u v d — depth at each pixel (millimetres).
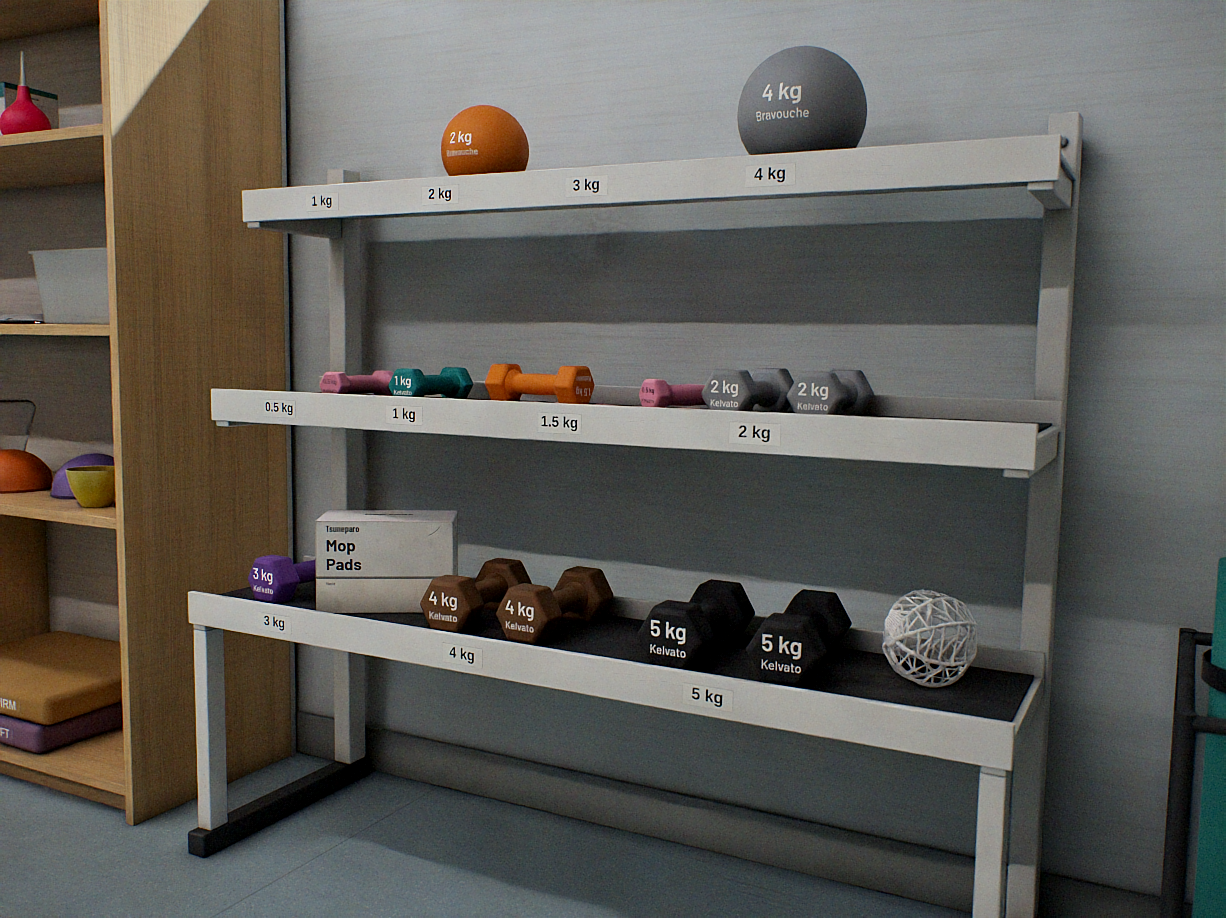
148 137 1952
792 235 1792
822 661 1564
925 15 1668
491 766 2147
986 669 1536
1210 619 1562
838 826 1843
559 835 2000
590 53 1931
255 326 2200
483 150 1767
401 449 2197
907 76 1688
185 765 2111
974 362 1679
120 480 1949
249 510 2216
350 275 2126
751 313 1836
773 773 1889
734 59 1812
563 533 2041
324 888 1795
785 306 1808
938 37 1662
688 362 1896
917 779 1775
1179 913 1193
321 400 1780
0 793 2149
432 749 2211
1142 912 1625
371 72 2151
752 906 1757
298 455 2323
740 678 1479
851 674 1504
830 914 1735
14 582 2613
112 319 1923
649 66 1882
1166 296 1552
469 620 1685
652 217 1903
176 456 2048
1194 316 1538
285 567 1857
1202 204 1522
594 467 1998
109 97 1879
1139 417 1581
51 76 2530
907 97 1691
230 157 2118
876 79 1710
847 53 1727
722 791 1937
